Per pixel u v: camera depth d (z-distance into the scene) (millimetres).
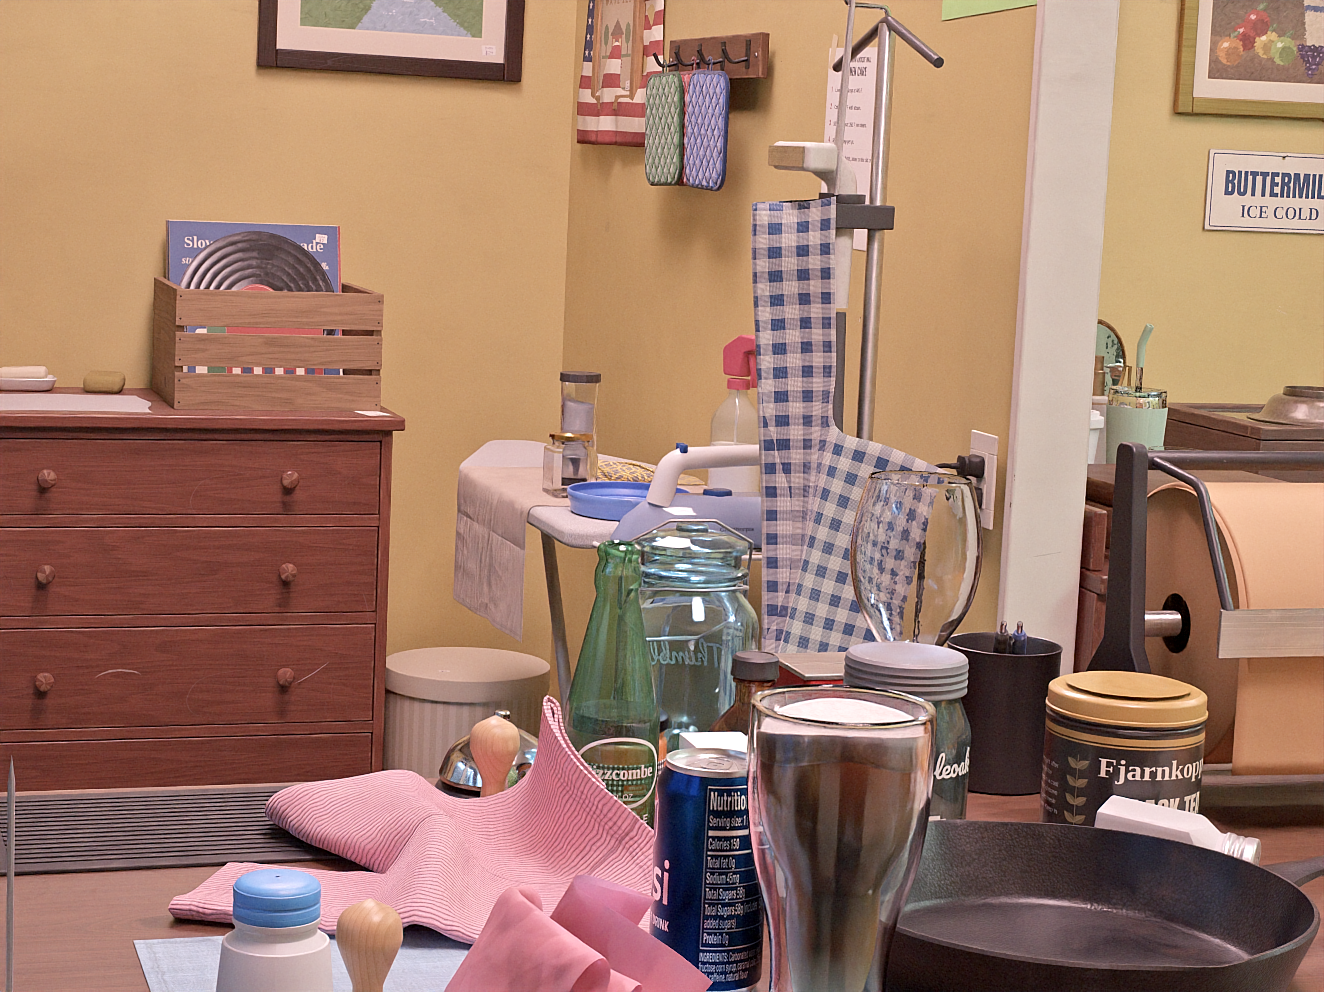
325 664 4456
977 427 3151
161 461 4316
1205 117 5331
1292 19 5350
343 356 4456
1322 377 5509
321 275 4711
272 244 4688
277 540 4397
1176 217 5344
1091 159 2999
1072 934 1421
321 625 4445
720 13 4080
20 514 4269
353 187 4805
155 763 4389
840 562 3113
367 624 4471
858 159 3520
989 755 1746
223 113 4711
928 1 3295
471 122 4856
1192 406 5337
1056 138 2981
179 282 4630
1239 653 1638
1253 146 5375
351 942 1170
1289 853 1633
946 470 3240
